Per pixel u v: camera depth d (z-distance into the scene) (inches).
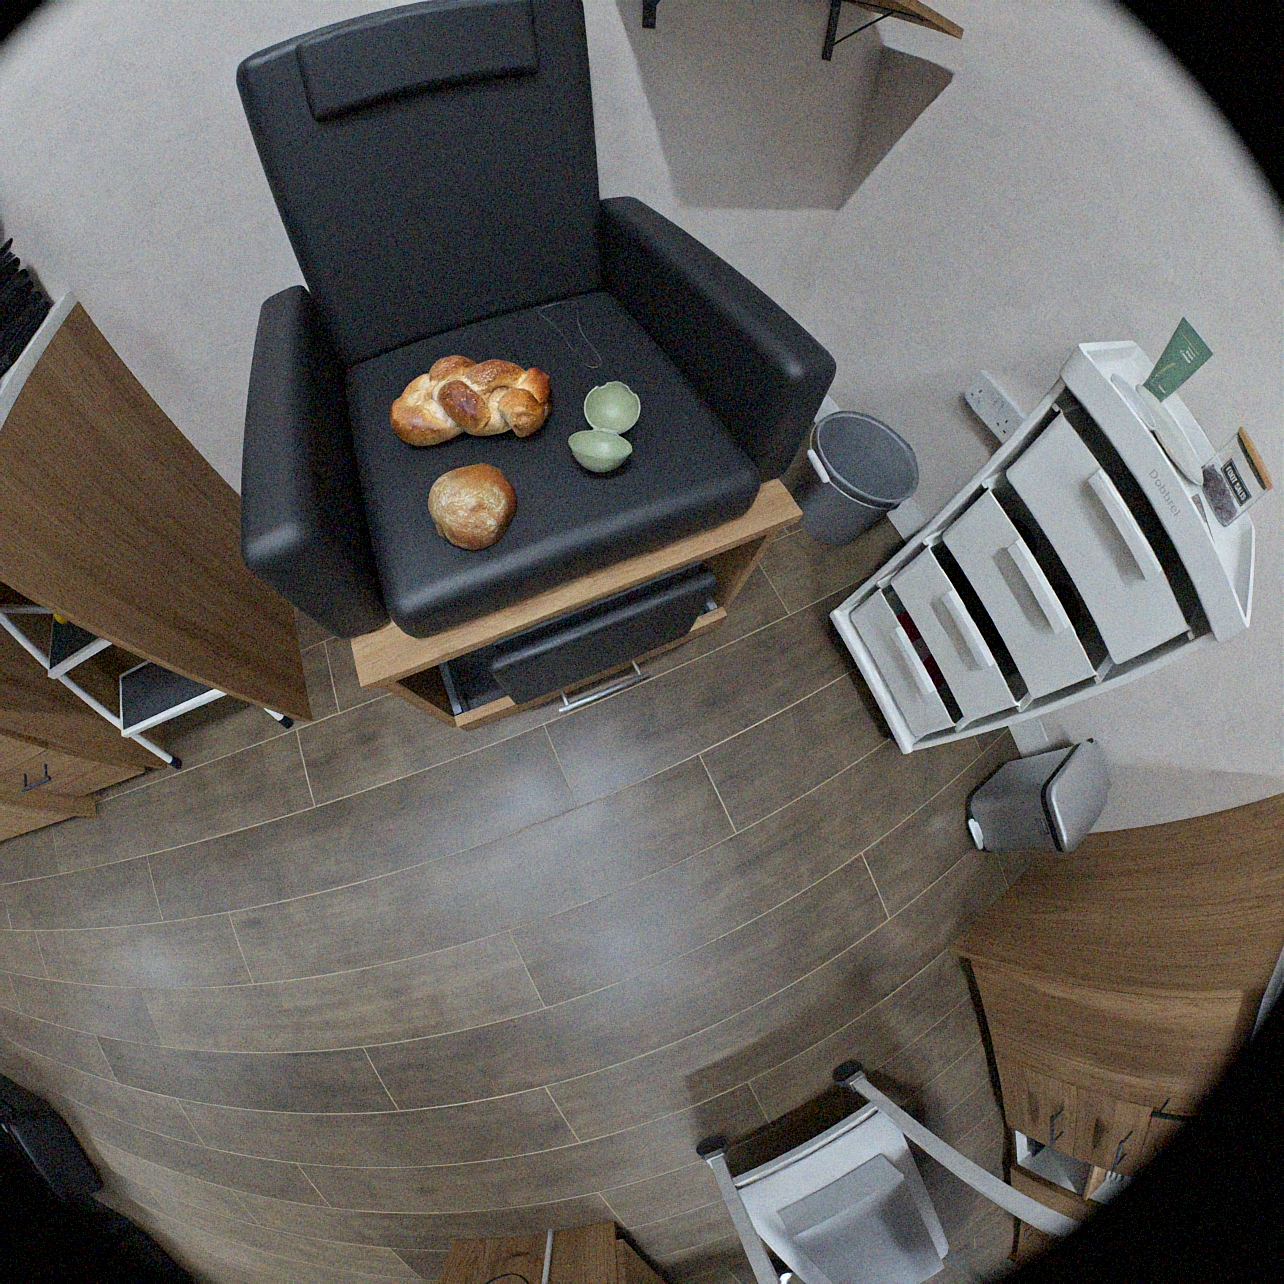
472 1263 11.90
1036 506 16.95
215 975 27.95
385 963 30.46
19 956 21.14
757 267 38.76
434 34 11.90
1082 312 17.32
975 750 36.17
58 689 24.84
